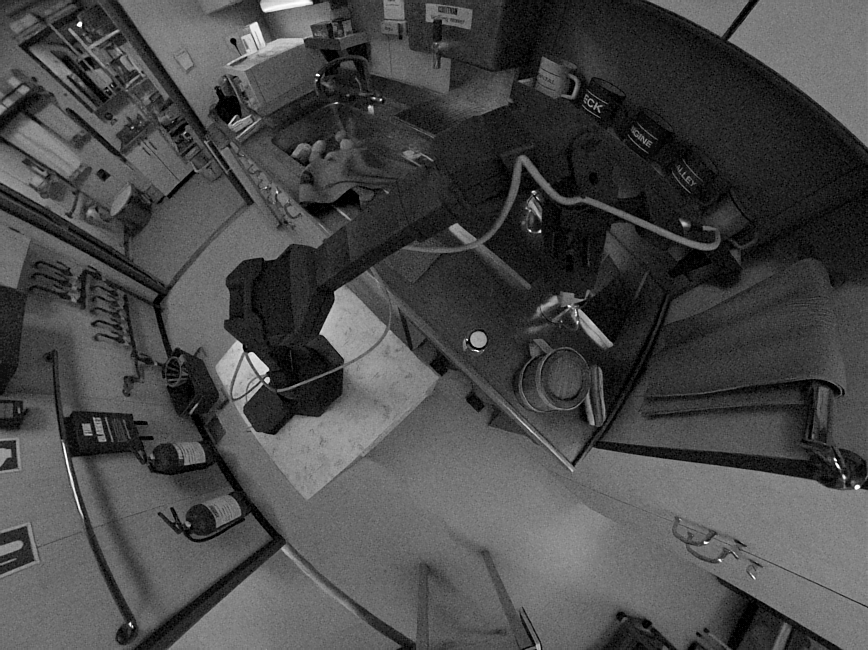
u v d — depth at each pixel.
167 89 0.636
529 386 0.426
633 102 0.307
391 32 0.434
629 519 0.613
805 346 0.092
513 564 1.062
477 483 1.229
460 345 0.522
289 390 0.496
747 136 0.176
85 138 0.909
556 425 0.473
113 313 0.896
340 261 0.211
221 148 0.892
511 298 0.549
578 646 0.781
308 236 1.214
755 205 0.227
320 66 0.775
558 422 0.475
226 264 1.614
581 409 0.481
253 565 0.751
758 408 0.152
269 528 1.081
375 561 1.083
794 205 0.165
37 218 0.448
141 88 1.036
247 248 1.647
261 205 1.398
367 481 1.233
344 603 0.967
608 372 0.501
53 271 0.561
